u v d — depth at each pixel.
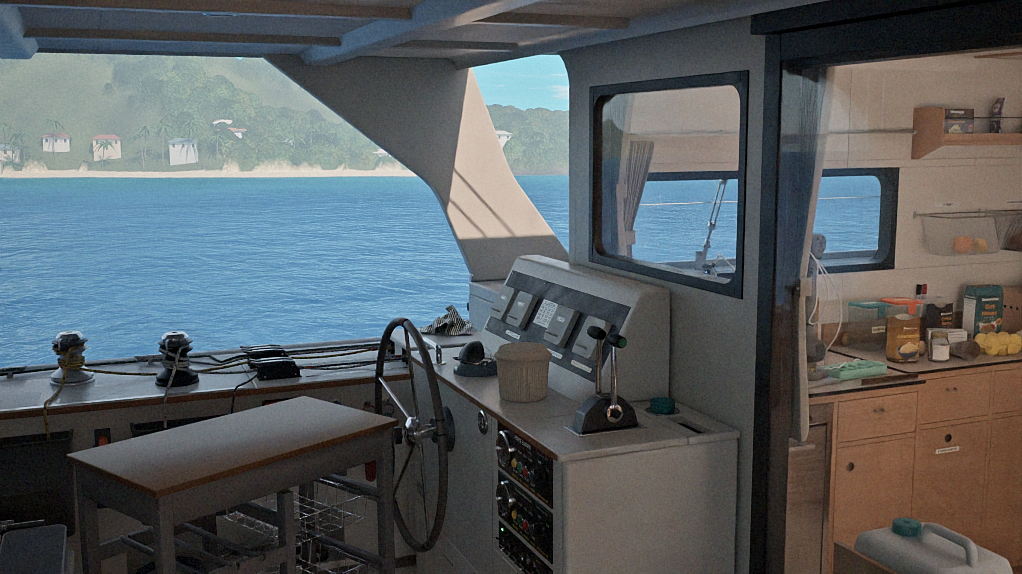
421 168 4.343
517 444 2.726
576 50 3.401
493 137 4.449
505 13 2.733
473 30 3.197
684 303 2.868
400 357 3.918
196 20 2.880
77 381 3.621
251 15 2.770
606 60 3.208
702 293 2.779
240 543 3.998
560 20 2.806
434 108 4.329
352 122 4.206
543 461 2.568
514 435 2.742
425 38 3.448
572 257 3.528
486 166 4.455
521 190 4.535
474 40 3.531
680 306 2.889
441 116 4.346
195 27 3.063
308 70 4.107
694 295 2.817
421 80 4.291
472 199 4.451
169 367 3.602
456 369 3.271
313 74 4.117
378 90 4.227
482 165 4.447
